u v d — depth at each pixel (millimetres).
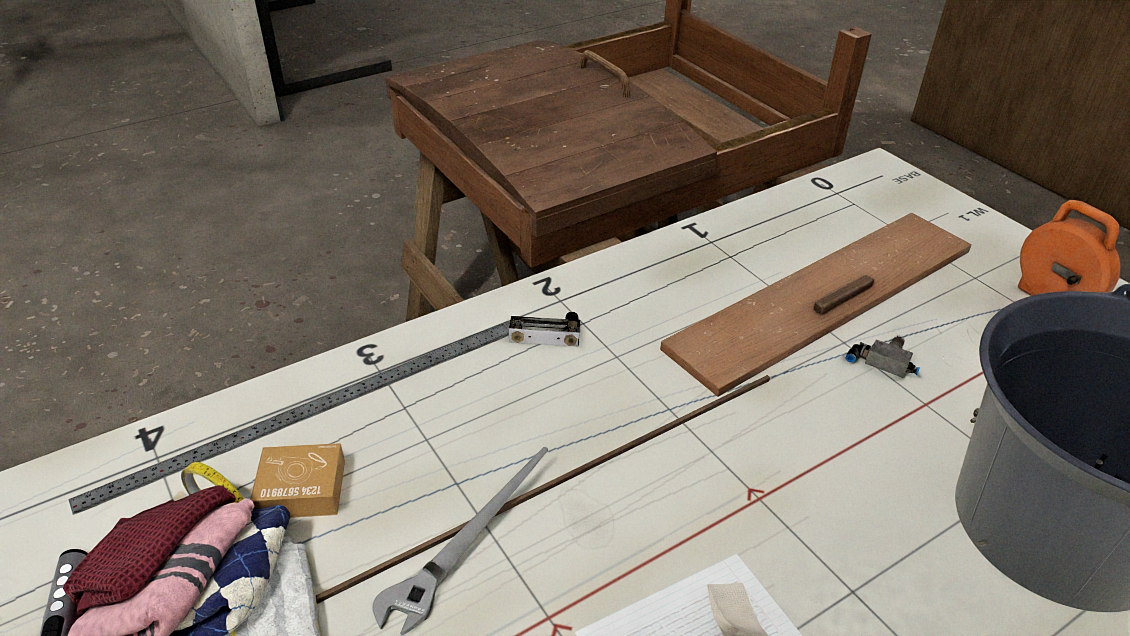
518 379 1205
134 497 1042
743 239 1472
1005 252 1451
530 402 1171
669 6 2389
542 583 957
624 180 1725
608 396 1181
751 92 2252
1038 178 3150
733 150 1877
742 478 1074
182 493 1046
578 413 1156
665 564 978
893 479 1076
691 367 1206
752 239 1472
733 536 1008
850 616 931
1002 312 968
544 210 1645
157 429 1126
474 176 1825
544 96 1932
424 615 914
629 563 978
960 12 3188
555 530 1012
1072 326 1005
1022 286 1366
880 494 1057
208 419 1140
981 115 3258
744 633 863
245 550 899
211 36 3630
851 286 1318
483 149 1757
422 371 1215
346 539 999
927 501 1050
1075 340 1014
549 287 1365
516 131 1813
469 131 1807
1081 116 2943
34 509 1026
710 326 1269
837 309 1303
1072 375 1041
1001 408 887
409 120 2043
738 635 854
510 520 1022
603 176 1727
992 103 3203
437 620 922
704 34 2330
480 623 920
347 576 961
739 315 1289
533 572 968
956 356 1251
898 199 1575
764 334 1257
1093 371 1032
